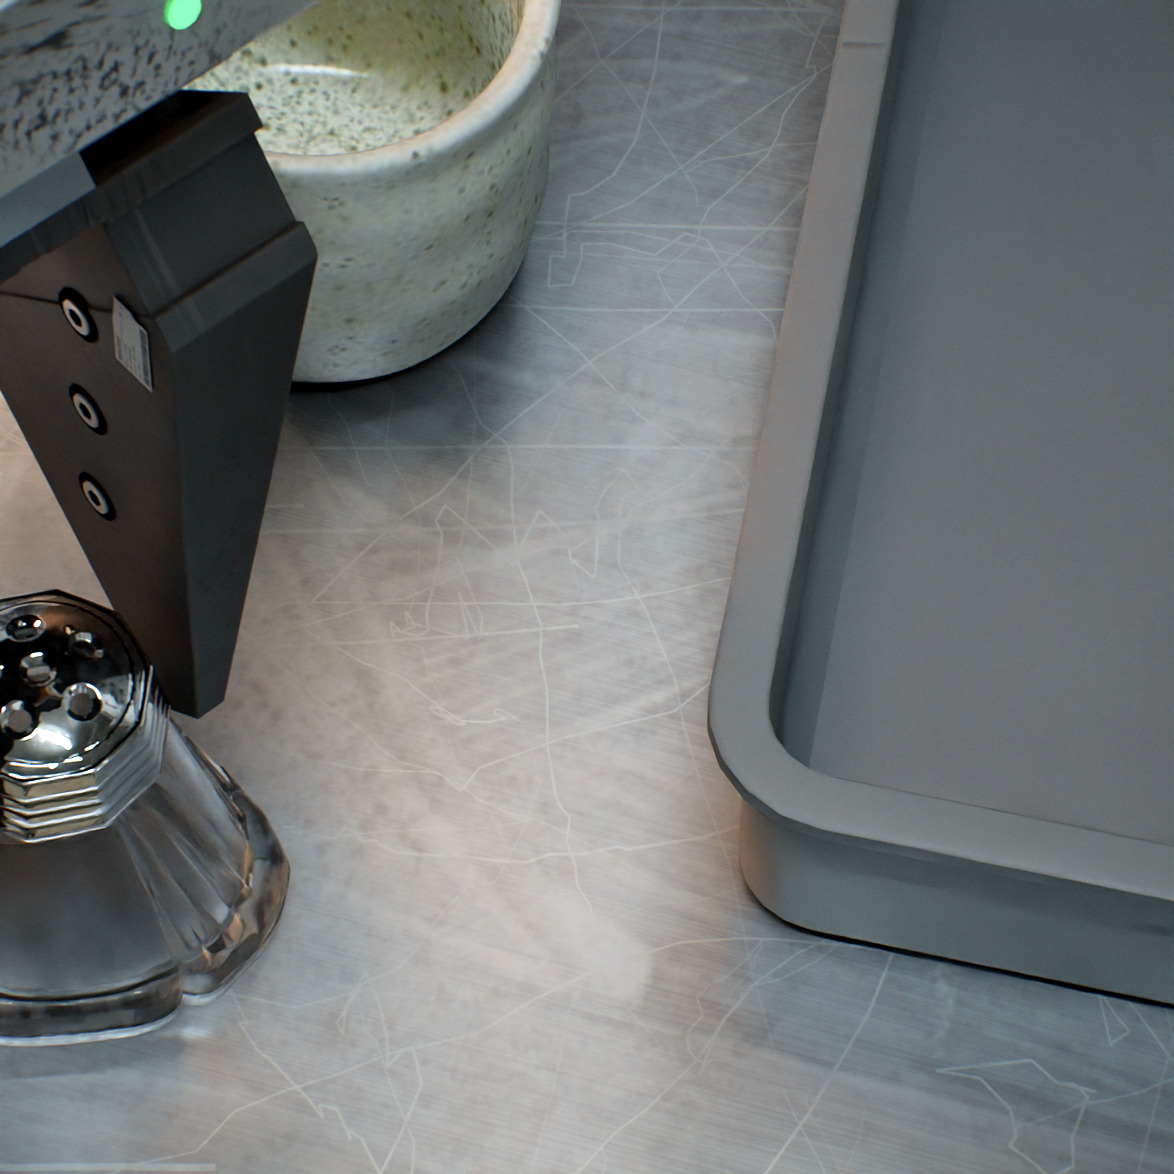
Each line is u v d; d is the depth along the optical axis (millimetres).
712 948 565
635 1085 552
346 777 576
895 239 634
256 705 582
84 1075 547
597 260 633
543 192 608
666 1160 546
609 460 611
